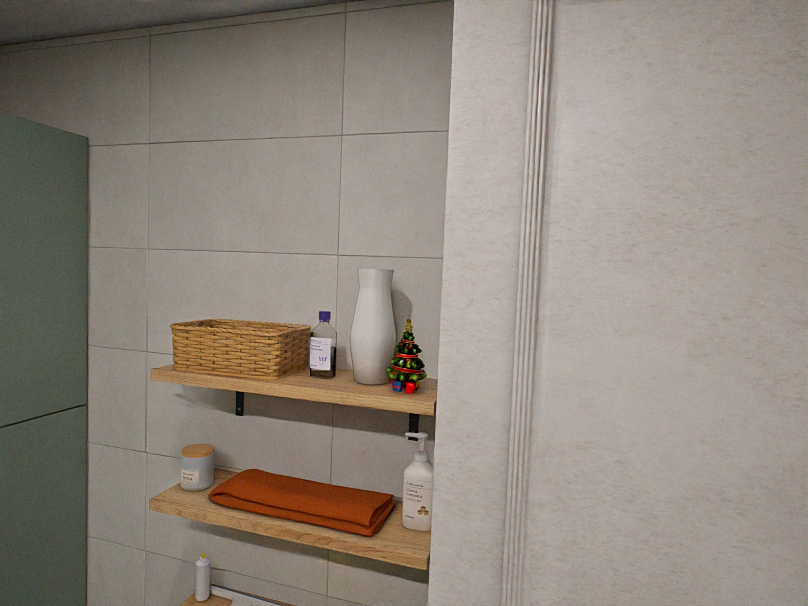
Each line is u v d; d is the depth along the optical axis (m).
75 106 1.529
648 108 0.746
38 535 1.431
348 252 1.289
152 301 1.477
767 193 0.706
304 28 1.299
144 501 1.519
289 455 1.365
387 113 1.243
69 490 1.516
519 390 0.805
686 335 0.744
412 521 1.136
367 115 1.258
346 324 1.299
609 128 0.762
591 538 0.796
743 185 0.715
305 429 1.348
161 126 1.441
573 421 0.796
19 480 1.371
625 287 0.765
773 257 0.708
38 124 1.367
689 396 0.746
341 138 1.283
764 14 0.698
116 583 1.564
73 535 1.538
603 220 0.770
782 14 0.692
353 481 1.313
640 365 0.764
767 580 0.727
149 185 1.462
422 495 1.128
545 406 0.808
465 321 0.843
